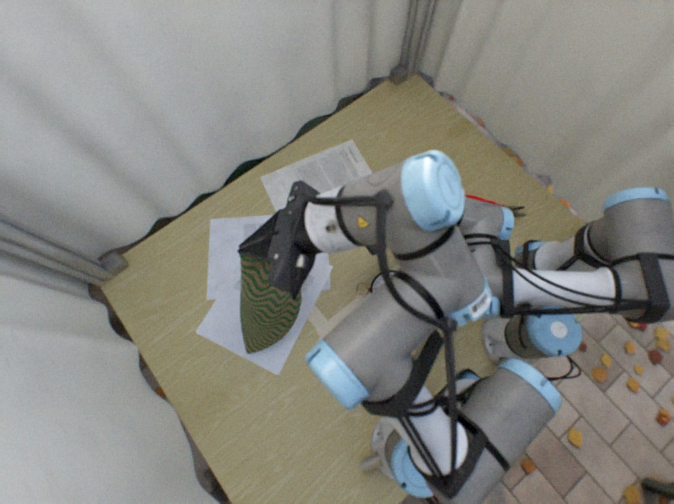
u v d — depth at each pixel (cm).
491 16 83.0
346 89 105.6
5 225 60.6
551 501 148.4
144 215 89.7
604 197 86.2
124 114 65.5
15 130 55.7
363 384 29.7
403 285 32.1
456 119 105.8
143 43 58.3
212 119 81.2
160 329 85.2
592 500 148.6
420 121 105.5
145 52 59.3
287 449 77.1
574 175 89.5
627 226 49.6
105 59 55.9
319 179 98.5
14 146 56.9
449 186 29.1
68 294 75.9
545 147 91.6
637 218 49.0
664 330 171.2
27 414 47.0
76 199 71.4
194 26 62.0
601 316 173.7
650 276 45.6
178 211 93.9
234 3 62.0
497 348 79.7
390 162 100.8
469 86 99.4
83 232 81.0
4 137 55.1
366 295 88.3
